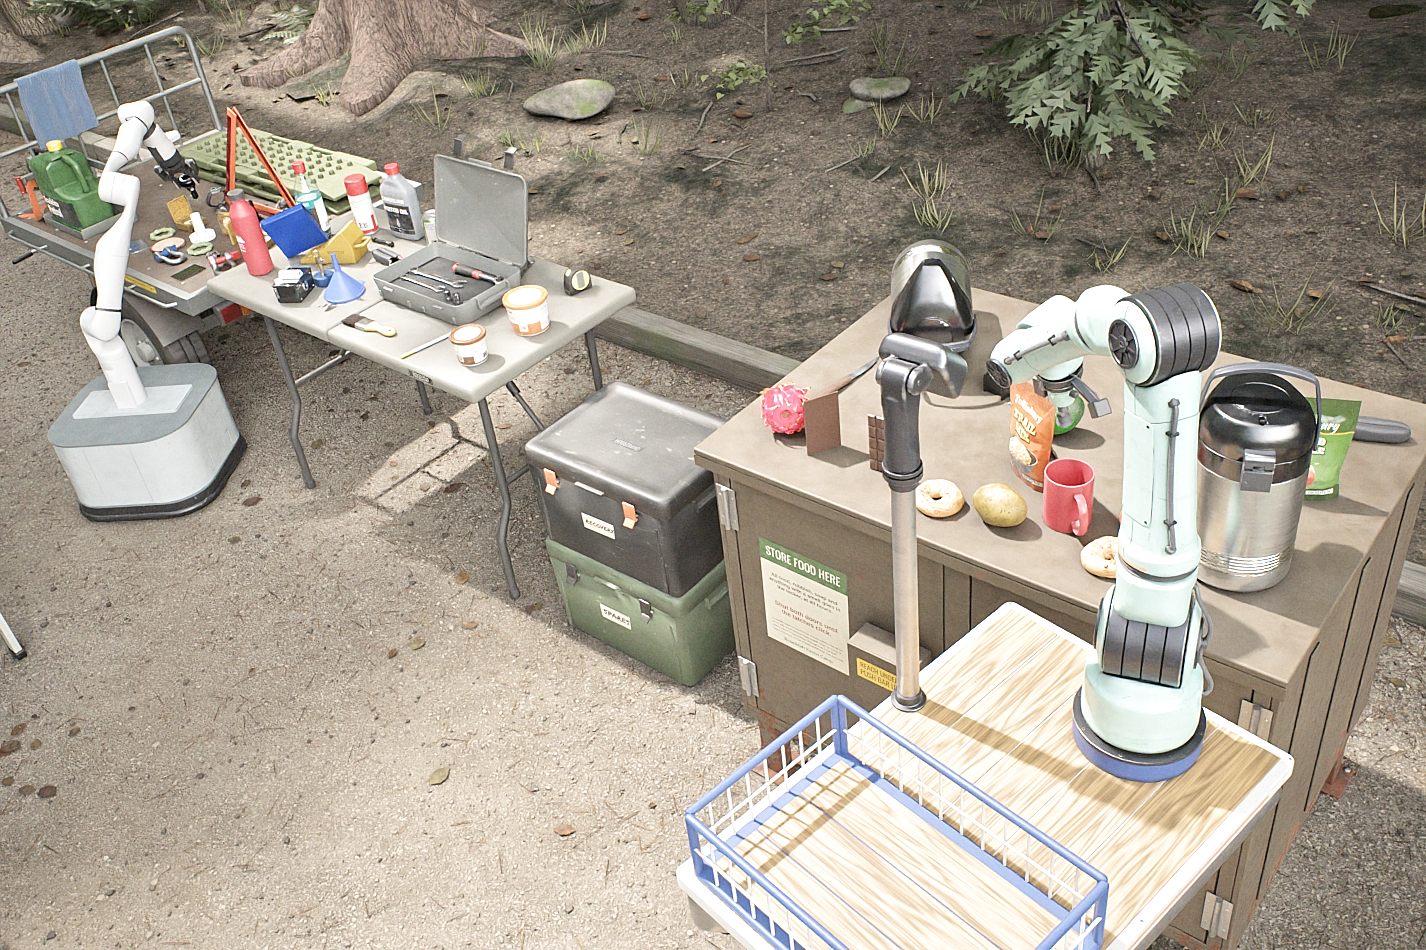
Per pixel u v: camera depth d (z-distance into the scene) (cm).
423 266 365.5
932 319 248.8
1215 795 166.6
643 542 306.2
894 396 153.9
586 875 284.5
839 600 248.0
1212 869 162.8
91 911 291.0
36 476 443.6
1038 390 194.5
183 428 403.4
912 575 170.6
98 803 317.5
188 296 403.0
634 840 290.8
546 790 305.4
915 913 155.9
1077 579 205.9
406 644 352.8
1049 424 216.1
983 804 157.4
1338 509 212.8
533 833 295.5
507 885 284.6
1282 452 183.1
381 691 338.9
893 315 253.9
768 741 296.6
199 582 385.3
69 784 323.7
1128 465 153.5
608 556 320.3
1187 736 167.6
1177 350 141.2
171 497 409.8
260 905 287.4
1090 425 239.5
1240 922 227.2
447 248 366.8
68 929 287.7
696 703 323.0
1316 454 209.9
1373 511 211.5
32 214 471.9
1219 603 198.1
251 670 350.6
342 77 739.3
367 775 315.4
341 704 336.5
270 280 375.9
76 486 410.6
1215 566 197.5
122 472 404.2
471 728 324.4
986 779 172.6
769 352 436.3
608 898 279.0
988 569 211.7
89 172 454.0
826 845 165.3
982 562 211.9
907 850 163.4
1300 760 224.1
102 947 282.8
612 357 467.2
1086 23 483.5
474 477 414.6
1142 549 154.6
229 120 426.1
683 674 325.8
